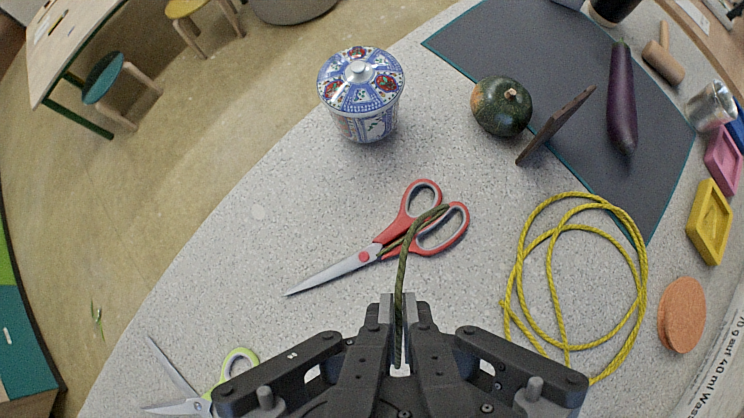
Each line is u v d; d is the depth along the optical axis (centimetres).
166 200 127.1
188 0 97.8
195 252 35.9
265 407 9.7
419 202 35.2
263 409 9.8
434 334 12.8
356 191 35.6
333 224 35.4
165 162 128.5
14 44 164.3
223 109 128.9
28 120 142.0
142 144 130.2
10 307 106.0
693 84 34.7
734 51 46.8
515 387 10.3
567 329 33.5
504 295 34.1
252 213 35.9
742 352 25.4
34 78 74.0
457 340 12.5
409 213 35.1
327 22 130.2
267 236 35.6
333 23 130.0
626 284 33.4
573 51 35.6
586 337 33.3
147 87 133.1
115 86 135.3
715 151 31.0
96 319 122.3
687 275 32.9
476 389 9.5
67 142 135.0
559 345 32.8
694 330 30.0
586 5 36.5
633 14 36.1
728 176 31.9
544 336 33.0
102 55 139.3
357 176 35.7
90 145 133.0
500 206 34.8
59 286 128.0
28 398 88.8
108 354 123.6
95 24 73.3
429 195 35.2
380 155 35.7
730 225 30.1
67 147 134.6
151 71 134.0
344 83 26.2
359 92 26.2
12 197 136.9
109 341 124.0
